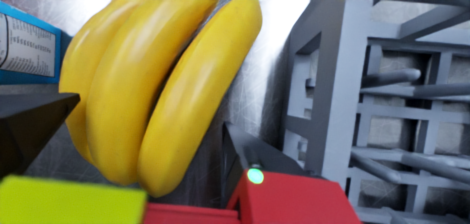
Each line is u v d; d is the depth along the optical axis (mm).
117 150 120
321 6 120
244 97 196
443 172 136
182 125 108
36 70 174
